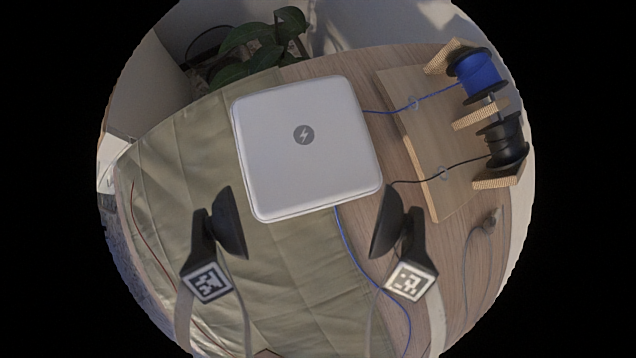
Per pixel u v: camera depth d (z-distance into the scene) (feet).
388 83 0.584
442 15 0.597
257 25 1.216
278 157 0.475
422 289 0.228
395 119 0.602
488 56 0.322
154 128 0.550
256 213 0.463
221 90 0.582
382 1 0.955
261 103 0.484
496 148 0.413
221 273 0.247
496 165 0.427
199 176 0.552
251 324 0.516
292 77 0.608
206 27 2.341
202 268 0.226
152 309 2.448
